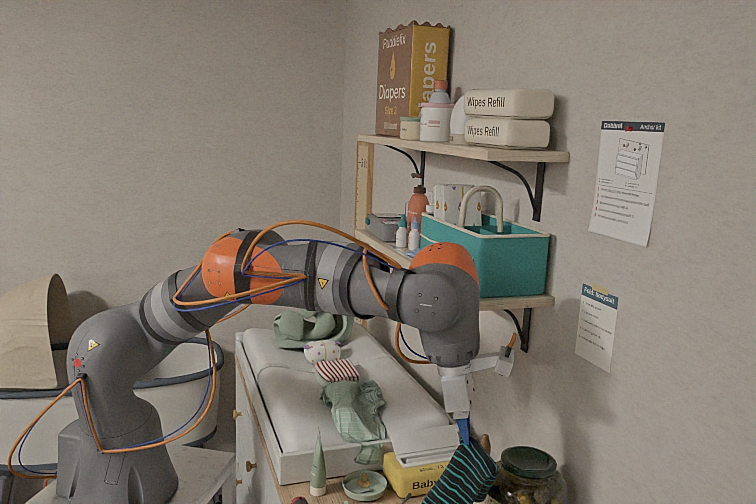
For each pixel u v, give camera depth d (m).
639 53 1.033
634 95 1.046
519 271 1.248
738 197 0.864
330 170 2.706
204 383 2.265
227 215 2.601
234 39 2.469
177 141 2.478
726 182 0.882
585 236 1.177
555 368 1.279
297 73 2.576
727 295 0.886
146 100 2.410
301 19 2.537
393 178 2.126
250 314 2.721
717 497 0.912
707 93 0.908
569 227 1.222
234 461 1.671
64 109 2.325
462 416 1.088
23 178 2.328
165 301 1.262
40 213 2.370
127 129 2.409
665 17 0.978
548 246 1.290
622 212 1.079
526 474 1.133
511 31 1.400
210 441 2.781
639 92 1.035
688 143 0.943
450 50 1.690
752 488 0.857
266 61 2.526
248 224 2.638
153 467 1.436
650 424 1.033
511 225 1.391
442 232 1.366
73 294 2.468
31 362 1.996
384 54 1.794
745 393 0.863
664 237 0.993
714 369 0.910
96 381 1.321
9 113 2.270
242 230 1.262
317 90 2.617
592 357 1.167
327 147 2.681
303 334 2.005
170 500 1.462
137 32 2.352
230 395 2.767
